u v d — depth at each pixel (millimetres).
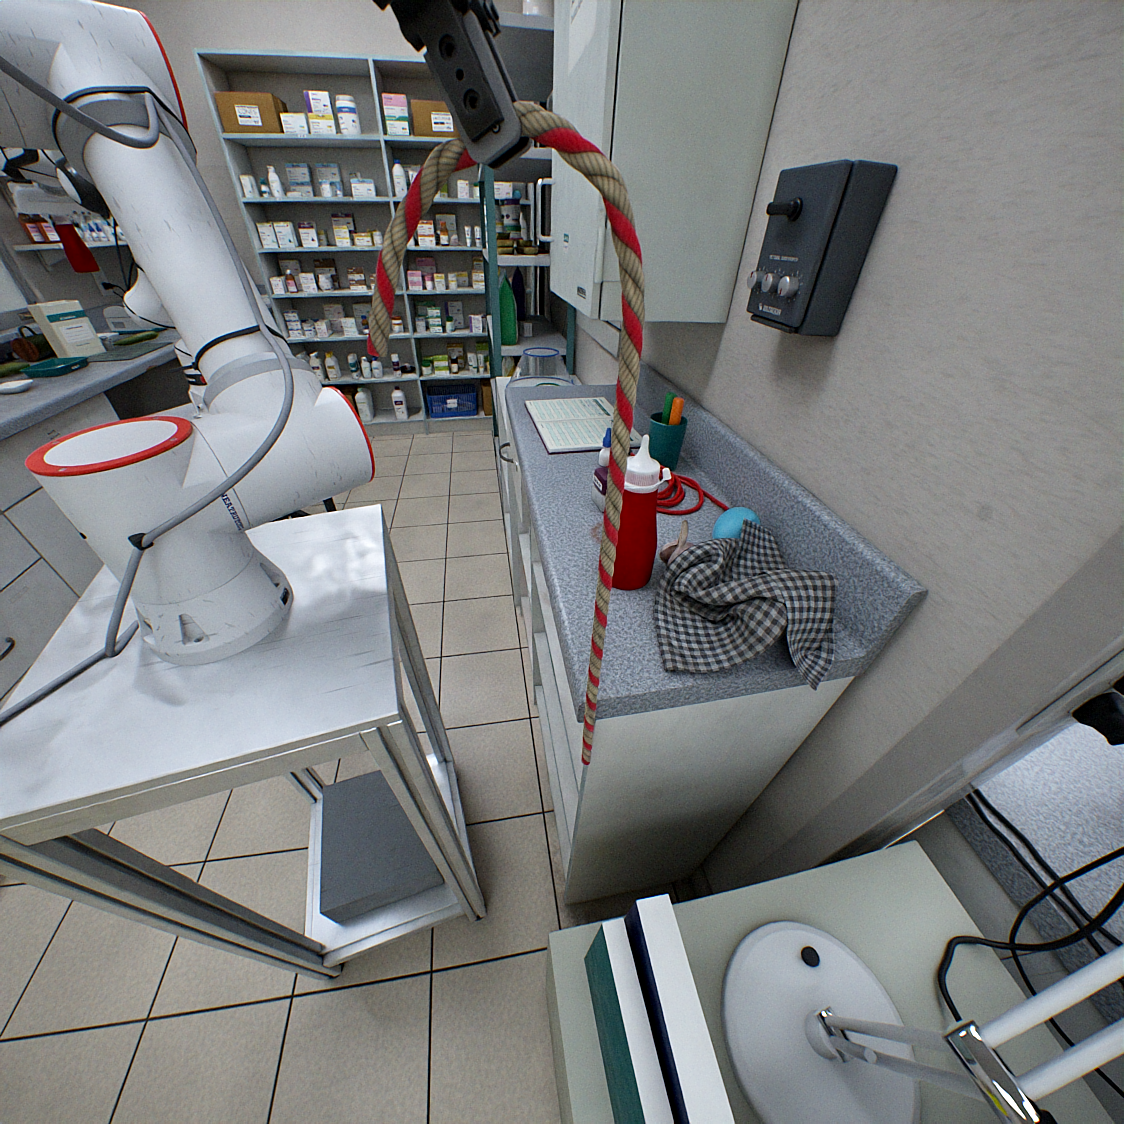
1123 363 254
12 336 1452
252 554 439
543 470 786
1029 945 378
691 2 453
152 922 459
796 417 562
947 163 341
